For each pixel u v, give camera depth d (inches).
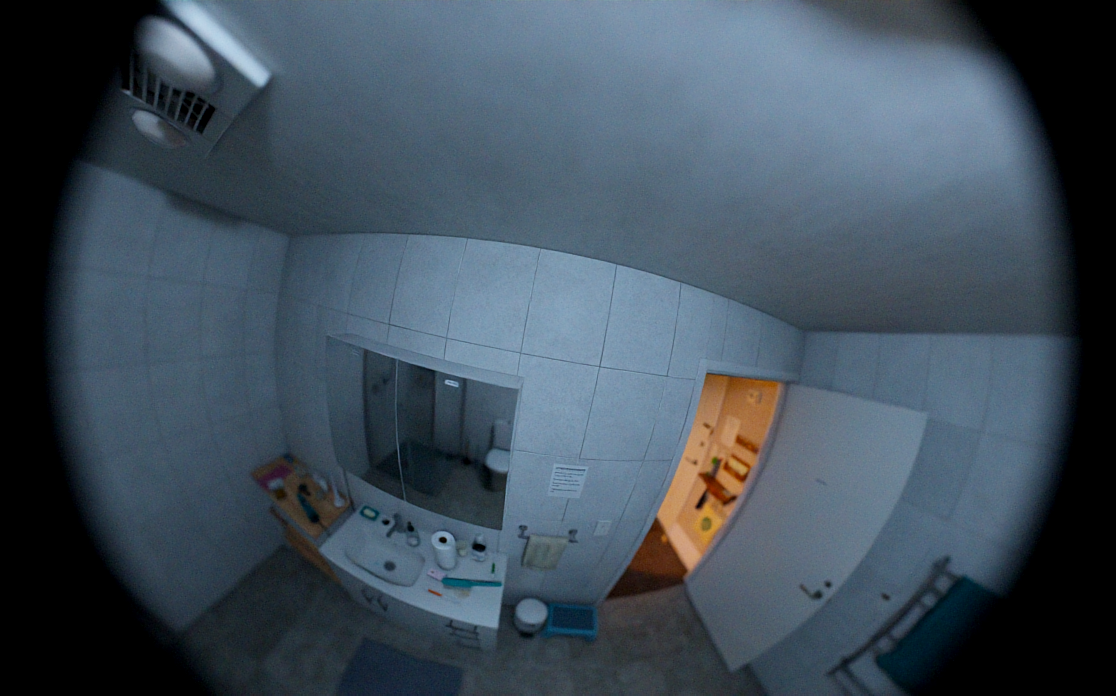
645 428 33.26
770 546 21.34
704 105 5.59
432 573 20.24
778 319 35.68
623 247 25.98
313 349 28.45
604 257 31.07
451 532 30.75
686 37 2.71
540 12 2.73
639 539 33.08
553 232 25.57
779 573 14.28
